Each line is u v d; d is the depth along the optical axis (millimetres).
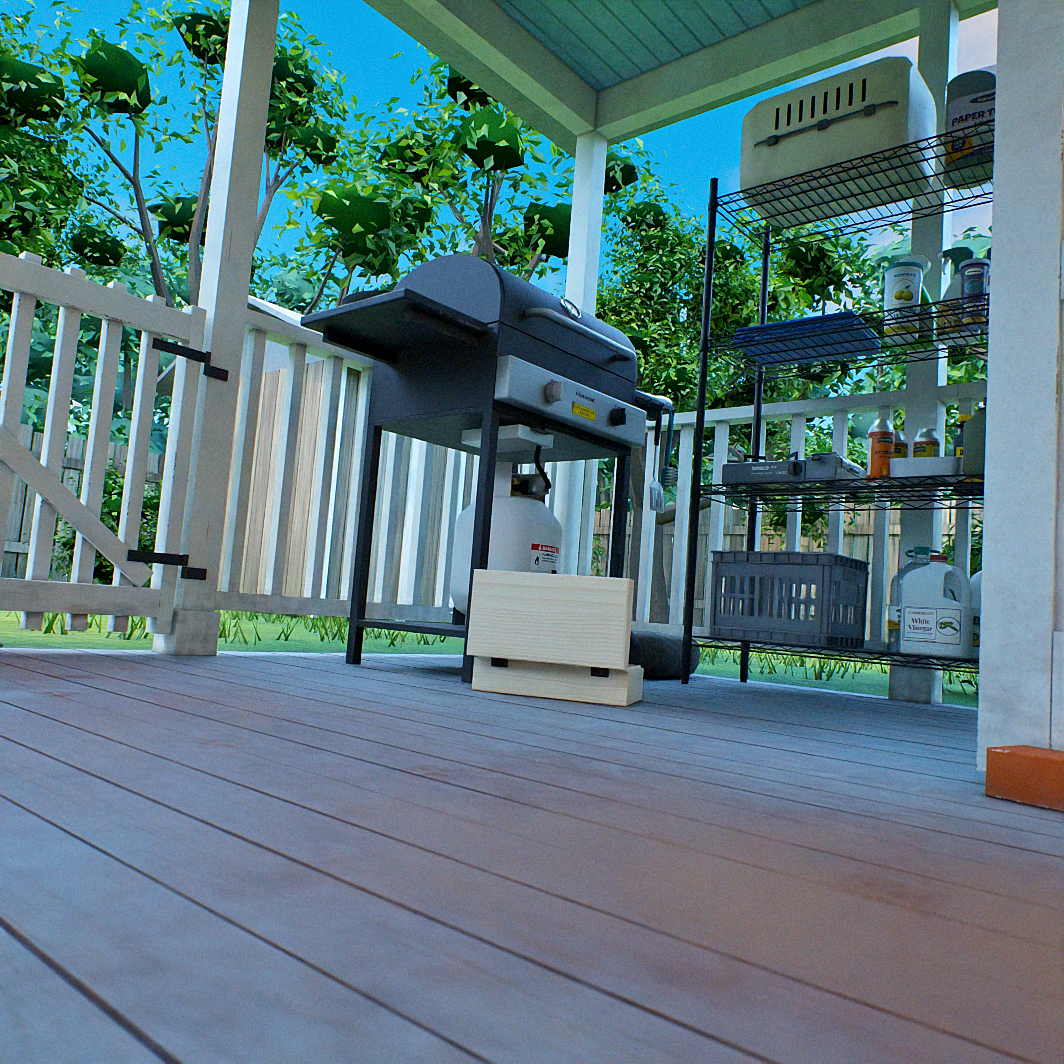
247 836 615
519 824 706
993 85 2354
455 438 2405
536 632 1730
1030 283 1122
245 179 2280
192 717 1151
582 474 3421
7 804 650
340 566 6582
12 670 1535
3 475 1856
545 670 1764
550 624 1723
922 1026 395
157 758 863
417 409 2199
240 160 2268
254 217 2300
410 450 7122
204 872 532
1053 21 1137
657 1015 389
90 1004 357
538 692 1764
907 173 2390
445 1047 343
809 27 2912
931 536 2470
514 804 783
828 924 521
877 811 873
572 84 3370
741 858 654
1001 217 1163
